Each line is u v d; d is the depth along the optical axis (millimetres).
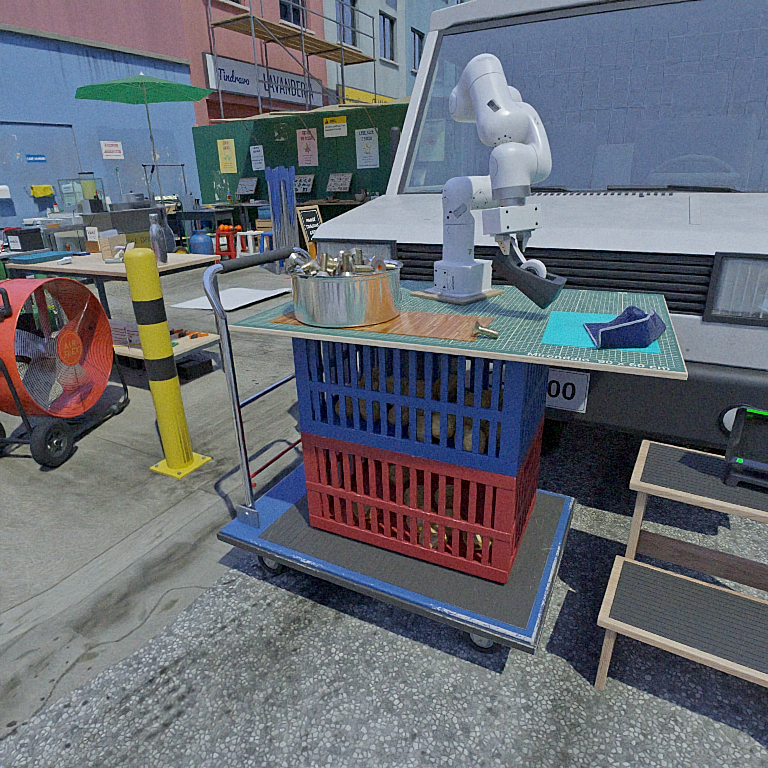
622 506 1793
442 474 1171
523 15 2264
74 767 1019
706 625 1044
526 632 1089
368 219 1897
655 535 1389
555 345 929
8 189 7123
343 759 1030
